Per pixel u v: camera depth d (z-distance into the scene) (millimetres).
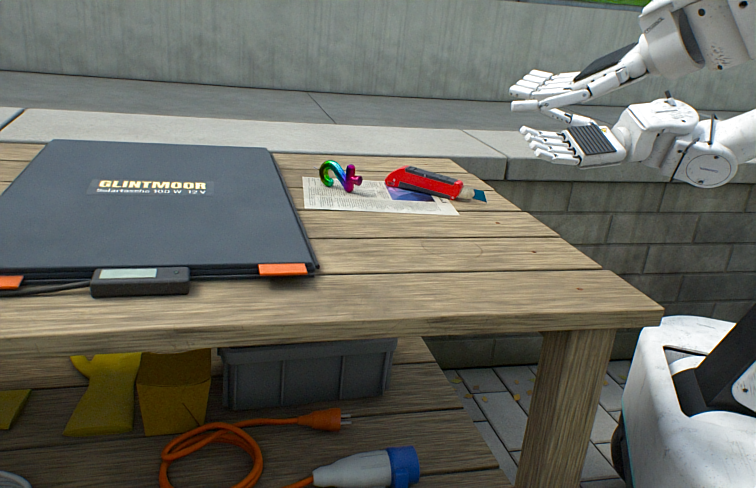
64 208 785
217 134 1346
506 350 1620
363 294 680
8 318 574
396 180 1069
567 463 780
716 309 1743
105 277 624
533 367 1643
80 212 777
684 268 1665
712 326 1103
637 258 1617
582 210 1526
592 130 1109
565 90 797
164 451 924
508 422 1418
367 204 976
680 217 1604
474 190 1028
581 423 763
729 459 772
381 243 826
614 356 1715
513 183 1454
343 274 731
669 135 1084
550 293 727
